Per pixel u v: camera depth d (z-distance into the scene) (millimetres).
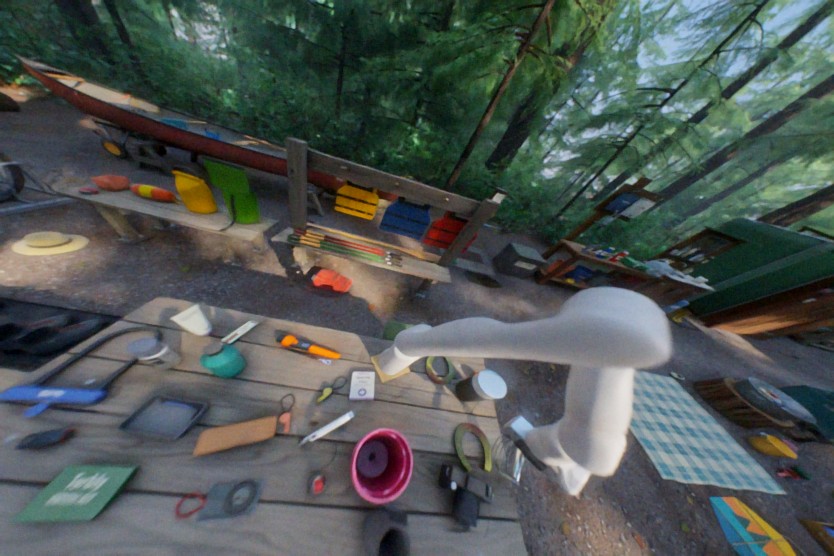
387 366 684
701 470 1519
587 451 312
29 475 395
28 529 355
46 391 464
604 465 301
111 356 568
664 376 2277
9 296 1193
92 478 396
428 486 538
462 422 684
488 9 3832
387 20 4370
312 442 543
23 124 2767
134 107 2593
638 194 2501
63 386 499
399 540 411
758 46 3587
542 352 264
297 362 690
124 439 461
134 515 392
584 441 313
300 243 1527
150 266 1601
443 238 1780
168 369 581
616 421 275
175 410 517
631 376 273
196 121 2763
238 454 490
